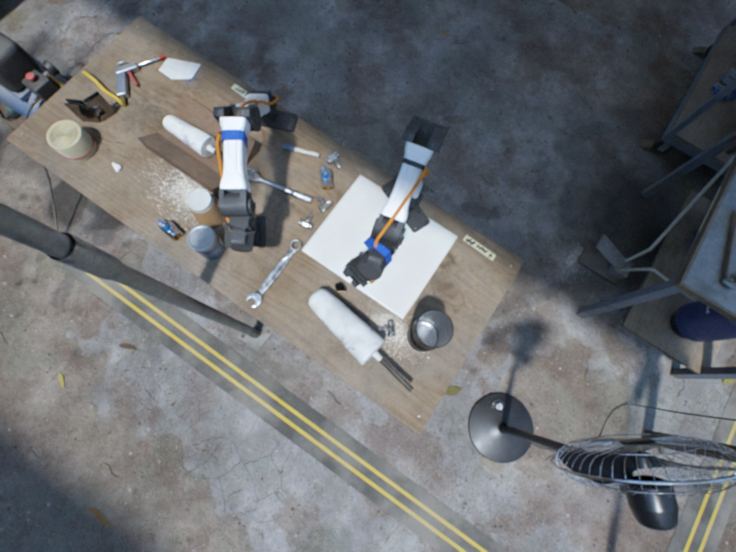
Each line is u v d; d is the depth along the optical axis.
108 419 1.851
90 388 1.883
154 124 1.358
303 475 1.829
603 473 0.918
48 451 1.806
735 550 1.829
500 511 1.827
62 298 1.984
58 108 1.357
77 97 1.371
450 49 2.482
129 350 1.935
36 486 1.768
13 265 2.015
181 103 1.335
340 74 2.399
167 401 1.884
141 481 1.792
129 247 2.066
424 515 1.802
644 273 2.158
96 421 1.847
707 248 1.418
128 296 1.994
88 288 2.000
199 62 1.430
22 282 1.996
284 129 1.361
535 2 2.609
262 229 1.168
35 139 1.324
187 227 1.269
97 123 1.349
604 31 2.573
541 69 2.475
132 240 2.077
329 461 1.844
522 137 2.343
